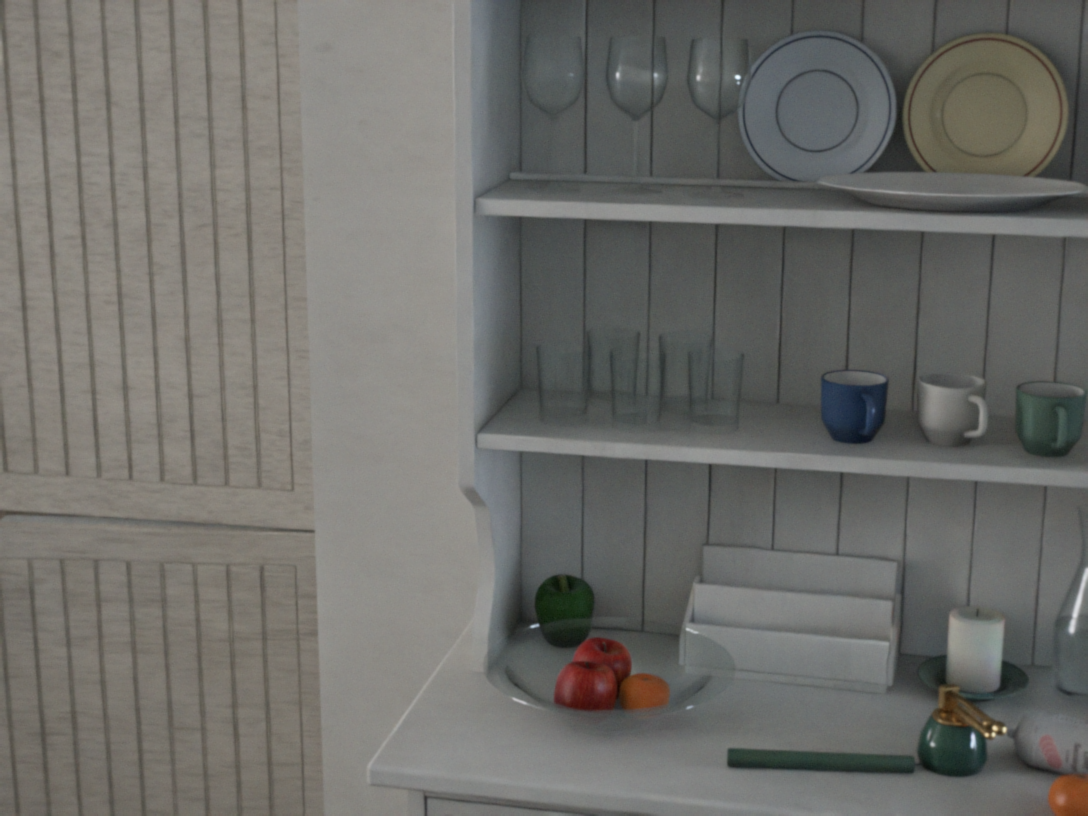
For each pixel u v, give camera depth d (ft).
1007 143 7.087
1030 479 6.712
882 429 7.231
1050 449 6.822
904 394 7.516
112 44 7.996
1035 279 7.276
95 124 8.108
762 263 7.508
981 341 7.388
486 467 7.372
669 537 7.910
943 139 7.131
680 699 7.350
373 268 7.960
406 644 8.399
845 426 6.973
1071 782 6.288
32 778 8.868
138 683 8.699
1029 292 7.295
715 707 7.275
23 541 8.541
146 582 8.549
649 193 7.059
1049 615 7.619
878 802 6.477
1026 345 7.352
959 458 6.831
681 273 7.596
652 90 7.440
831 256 7.436
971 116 7.109
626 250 7.623
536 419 7.368
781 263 7.492
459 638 7.991
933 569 7.680
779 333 7.571
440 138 7.740
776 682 7.514
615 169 7.545
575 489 7.951
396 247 7.911
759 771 6.717
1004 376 7.404
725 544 7.860
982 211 6.585
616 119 7.490
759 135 7.263
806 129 7.253
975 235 7.285
